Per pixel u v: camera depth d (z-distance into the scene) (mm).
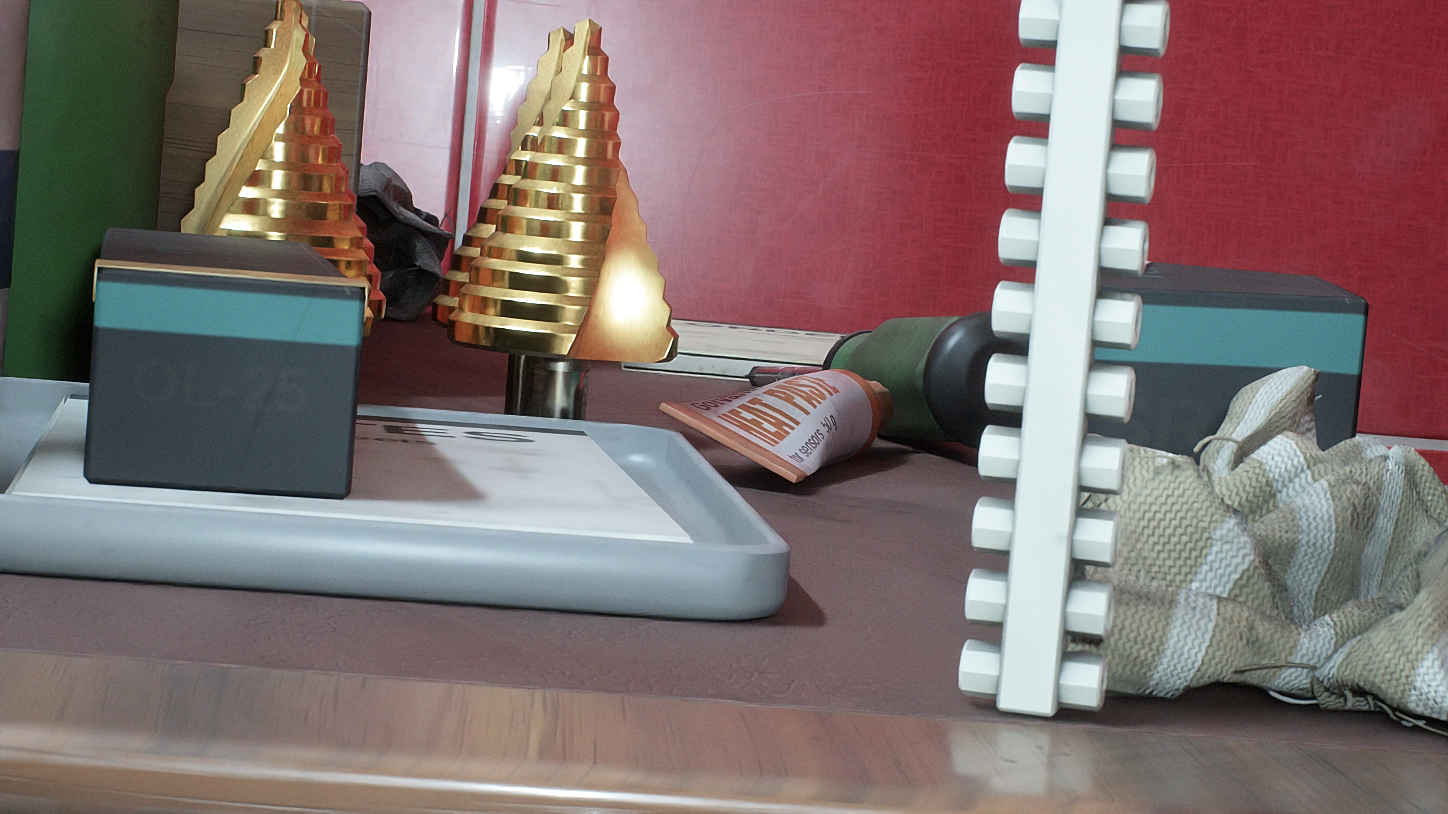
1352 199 1381
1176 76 1372
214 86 841
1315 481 500
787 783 389
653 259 717
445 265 1357
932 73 1364
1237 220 1379
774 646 488
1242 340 629
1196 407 630
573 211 702
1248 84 1374
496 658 455
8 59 705
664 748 402
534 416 716
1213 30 1371
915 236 1370
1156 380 630
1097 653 460
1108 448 440
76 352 775
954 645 504
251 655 441
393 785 384
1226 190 1377
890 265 1370
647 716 423
